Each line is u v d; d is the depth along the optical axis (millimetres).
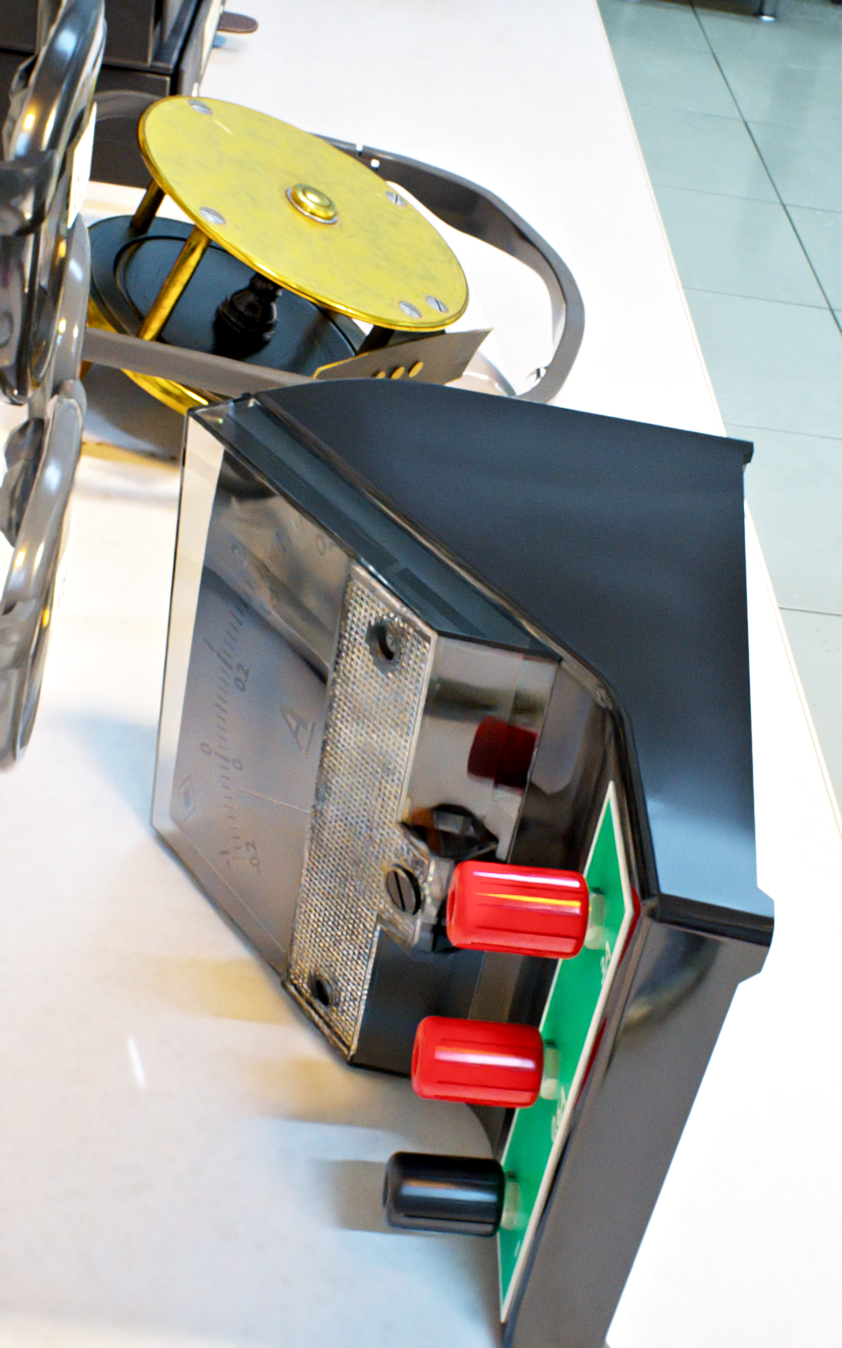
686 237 2989
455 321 469
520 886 231
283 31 803
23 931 326
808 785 403
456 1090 248
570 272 513
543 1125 256
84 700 384
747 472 2322
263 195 460
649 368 572
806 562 2154
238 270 515
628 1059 228
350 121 719
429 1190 265
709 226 3050
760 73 3886
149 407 496
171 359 413
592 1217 247
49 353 222
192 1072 306
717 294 2805
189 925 334
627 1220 246
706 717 247
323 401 304
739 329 2705
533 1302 259
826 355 2679
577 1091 238
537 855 271
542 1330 263
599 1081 231
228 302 485
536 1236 254
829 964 355
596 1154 239
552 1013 259
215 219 433
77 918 331
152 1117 296
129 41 585
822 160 3455
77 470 232
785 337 2709
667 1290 285
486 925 229
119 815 356
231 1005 320
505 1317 269
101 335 410
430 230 505
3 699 219
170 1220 281
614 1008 224
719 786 234
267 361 483
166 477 466
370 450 293
